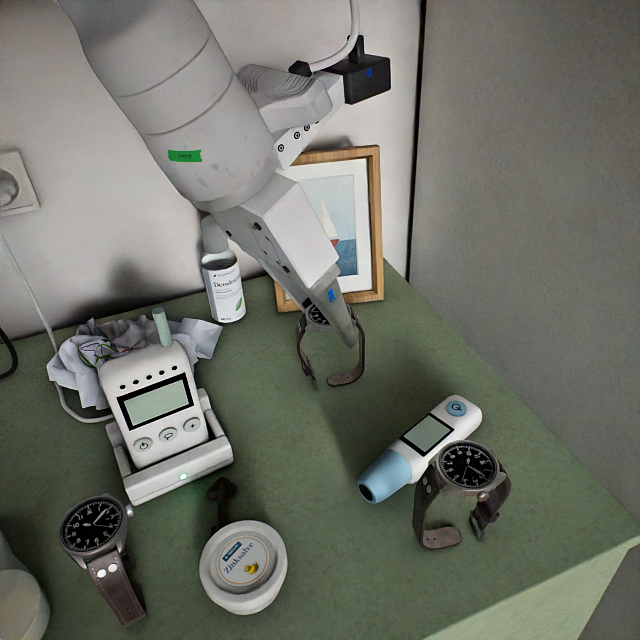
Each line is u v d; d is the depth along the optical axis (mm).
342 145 686
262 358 605
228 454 485
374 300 671
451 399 511
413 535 435
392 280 709
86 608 403
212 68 312
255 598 372
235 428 529
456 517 445
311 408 545
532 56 485
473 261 660
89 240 634
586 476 469
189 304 691
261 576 386
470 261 666
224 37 567
